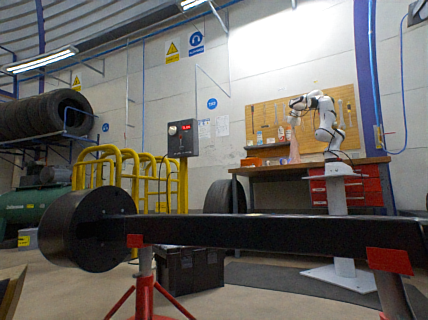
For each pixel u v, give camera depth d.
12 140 4.574
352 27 2.926
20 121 4.220
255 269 2.070
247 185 3.235
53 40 5.636
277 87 3.222
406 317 0.706
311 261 2.307
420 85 2.596
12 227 4.848
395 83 2.676
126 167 4.217
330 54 2.988
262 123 3.231
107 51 4.676
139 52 4.413
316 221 0.784
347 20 2.960
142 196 3.987
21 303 1.661
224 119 3.499
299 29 3.192
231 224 0.905
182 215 1.012
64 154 4.985
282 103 3.149
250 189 3.129
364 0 2.919
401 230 0.694
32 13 6.014
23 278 1.274
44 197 3.955
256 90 3.346
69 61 5.279
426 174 2.483
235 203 2.565
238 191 2.860
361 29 2.883
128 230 1.115
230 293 1.571
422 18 2.563
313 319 1.237
